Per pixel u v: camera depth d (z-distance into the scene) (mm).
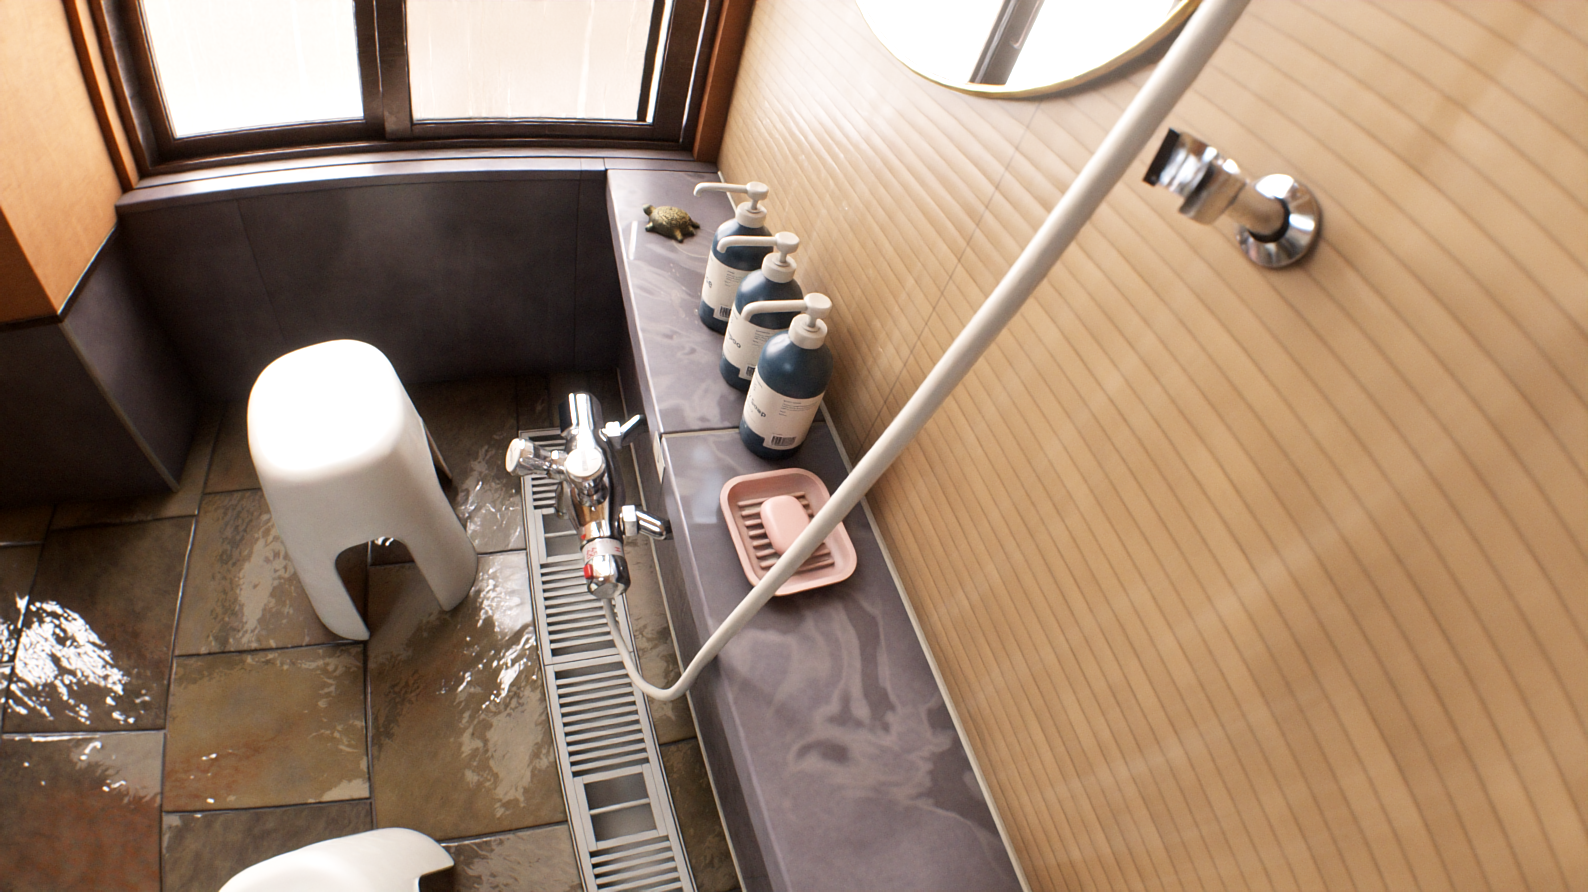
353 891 469
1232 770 304
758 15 860
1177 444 338
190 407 950
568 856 782
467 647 928
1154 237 335
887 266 612
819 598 610
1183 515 338
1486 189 168
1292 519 274
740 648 556
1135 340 359
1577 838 130
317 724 768
